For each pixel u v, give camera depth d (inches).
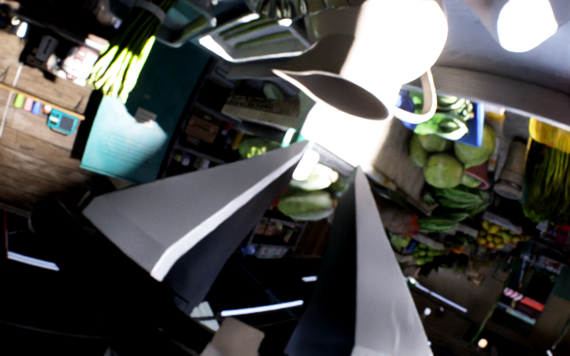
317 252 170.77
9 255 56.84
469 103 23.09
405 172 42.47
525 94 8.68
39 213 2.23
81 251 2.15
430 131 25.24
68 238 2.17
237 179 2.56
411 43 6.37
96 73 12.66
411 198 48.47
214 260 2.82
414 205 51.97
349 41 6.63
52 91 47.62
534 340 139.57
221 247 2.77
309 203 34.12
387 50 6.61
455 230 79.58
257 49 20.88
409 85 13.62
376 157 33.20
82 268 2.17
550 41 5.40
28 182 48.00
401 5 5.64
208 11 13.83
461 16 7.91
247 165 2.83
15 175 43.72
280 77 22.49
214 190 2.30
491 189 48.60
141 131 59.12
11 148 40.97
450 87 11.80
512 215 50.93
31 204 49.86
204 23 15.98
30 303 82.01
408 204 47.36
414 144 36.38
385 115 8.02
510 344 158.23
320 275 3.29
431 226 50.87
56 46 39.64
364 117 9.34
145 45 14.77
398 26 6.01
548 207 23.62
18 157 43.62
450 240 78.66
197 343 2.02
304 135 13.25
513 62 8.25
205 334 2.13
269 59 23.84
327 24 6.92
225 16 17.25
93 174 65.59
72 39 38.58
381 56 6.61
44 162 51.45
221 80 78.33
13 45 31.19
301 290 323.62
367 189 3.39
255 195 2.78
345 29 6.62
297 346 2.76
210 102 88.42
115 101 51.44
